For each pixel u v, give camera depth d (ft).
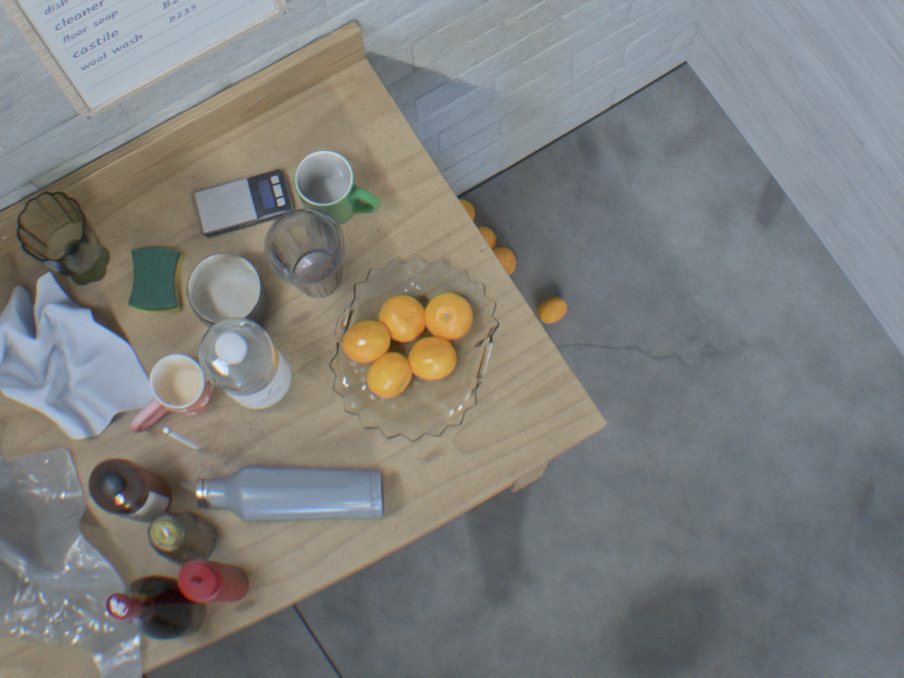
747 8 7.571
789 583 6.983
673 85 8.800
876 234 7.339
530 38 6.863
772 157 8.295
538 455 4.816
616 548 7.179
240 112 5.473
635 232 8.260
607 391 7.715
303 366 5.025
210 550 4.595
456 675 6.768
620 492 7.369
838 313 7.910
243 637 6.898
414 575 7.123
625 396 7.694
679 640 6.833
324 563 4.593
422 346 4.893
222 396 4.958
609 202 8.374
